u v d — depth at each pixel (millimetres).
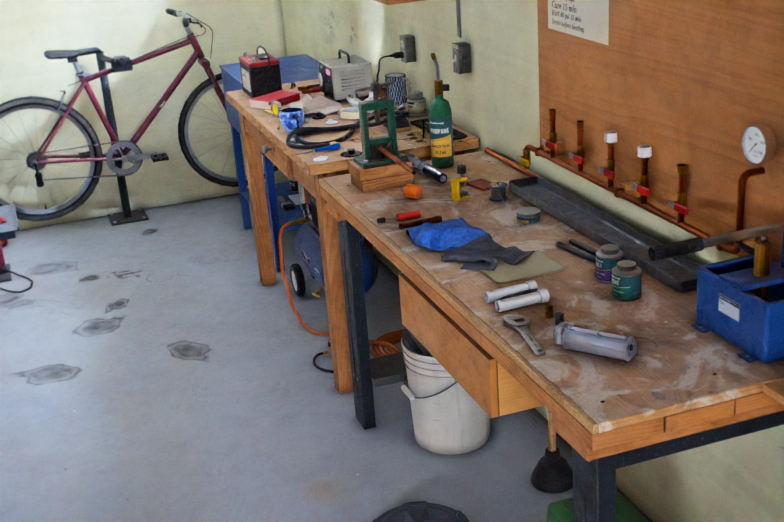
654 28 2721
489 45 3700
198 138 6336
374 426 3876
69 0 5860
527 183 3419
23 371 4492
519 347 2396
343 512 3411
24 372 4483
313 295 5015
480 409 3646
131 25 6007
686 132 2676
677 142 2721
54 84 5975
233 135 5721
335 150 3887
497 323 2517
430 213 3255
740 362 2264
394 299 4910
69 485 3667
